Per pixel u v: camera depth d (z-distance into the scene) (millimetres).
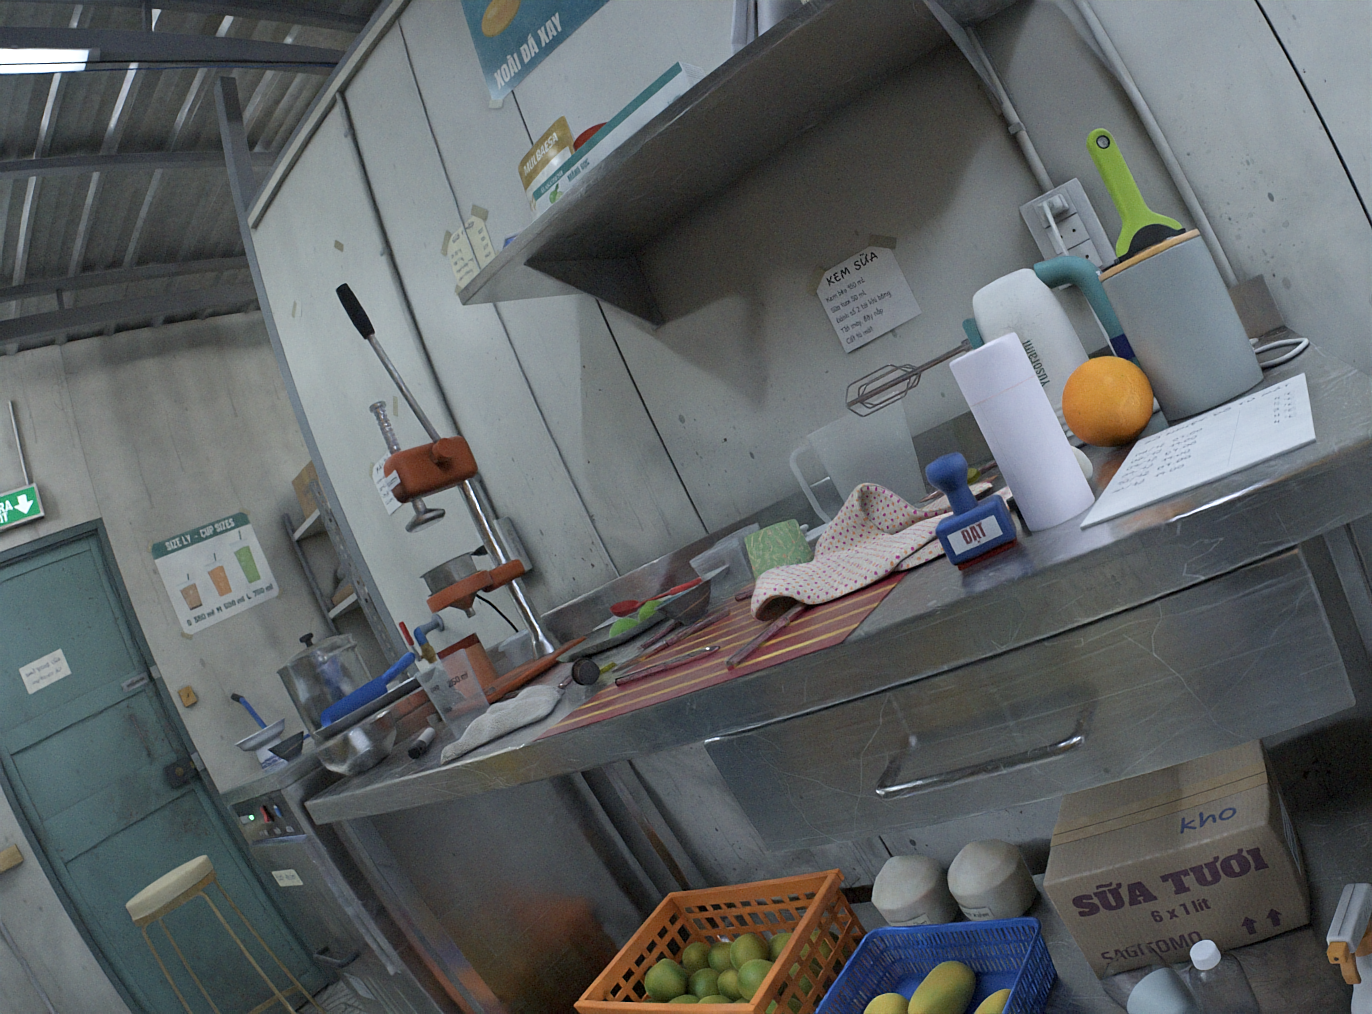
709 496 1262
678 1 1086
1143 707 440
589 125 1181
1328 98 866
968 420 1059
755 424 1205
